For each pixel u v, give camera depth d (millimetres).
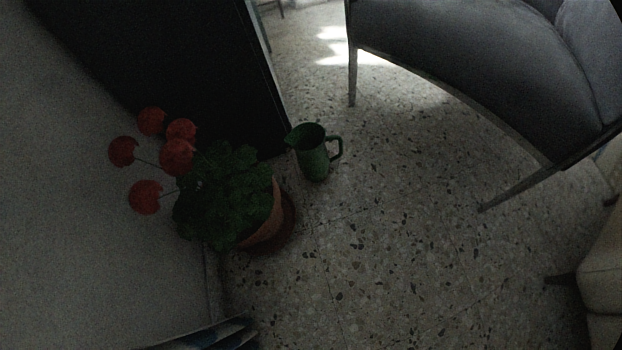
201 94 371
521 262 328
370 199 544
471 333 293
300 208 575
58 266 118
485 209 407
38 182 116
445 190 501
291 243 527
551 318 206
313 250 506
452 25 234
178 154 185
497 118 267
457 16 220
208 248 504
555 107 142
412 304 380
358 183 576
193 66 308
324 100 792
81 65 192
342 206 551
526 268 314
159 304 269
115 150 176
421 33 291
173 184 454
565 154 154
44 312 74
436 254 424
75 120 188
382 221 505
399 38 342
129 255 252
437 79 347
